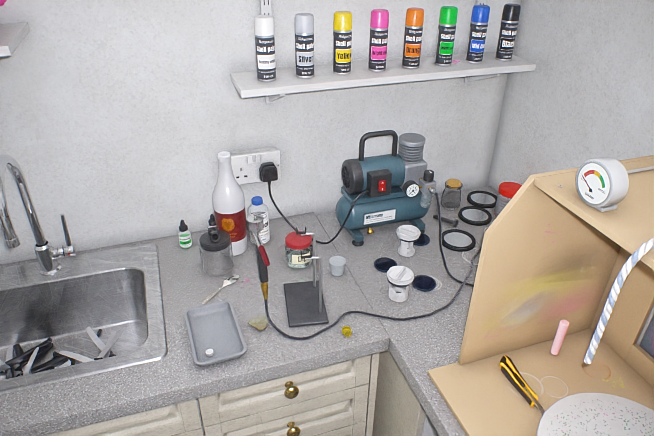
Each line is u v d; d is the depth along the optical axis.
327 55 1.339
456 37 1.433
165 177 1.364
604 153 1.252
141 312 1.389
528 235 0.907
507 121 1.591
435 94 1.505
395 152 1.374
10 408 0.951
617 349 1.066
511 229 0.885
